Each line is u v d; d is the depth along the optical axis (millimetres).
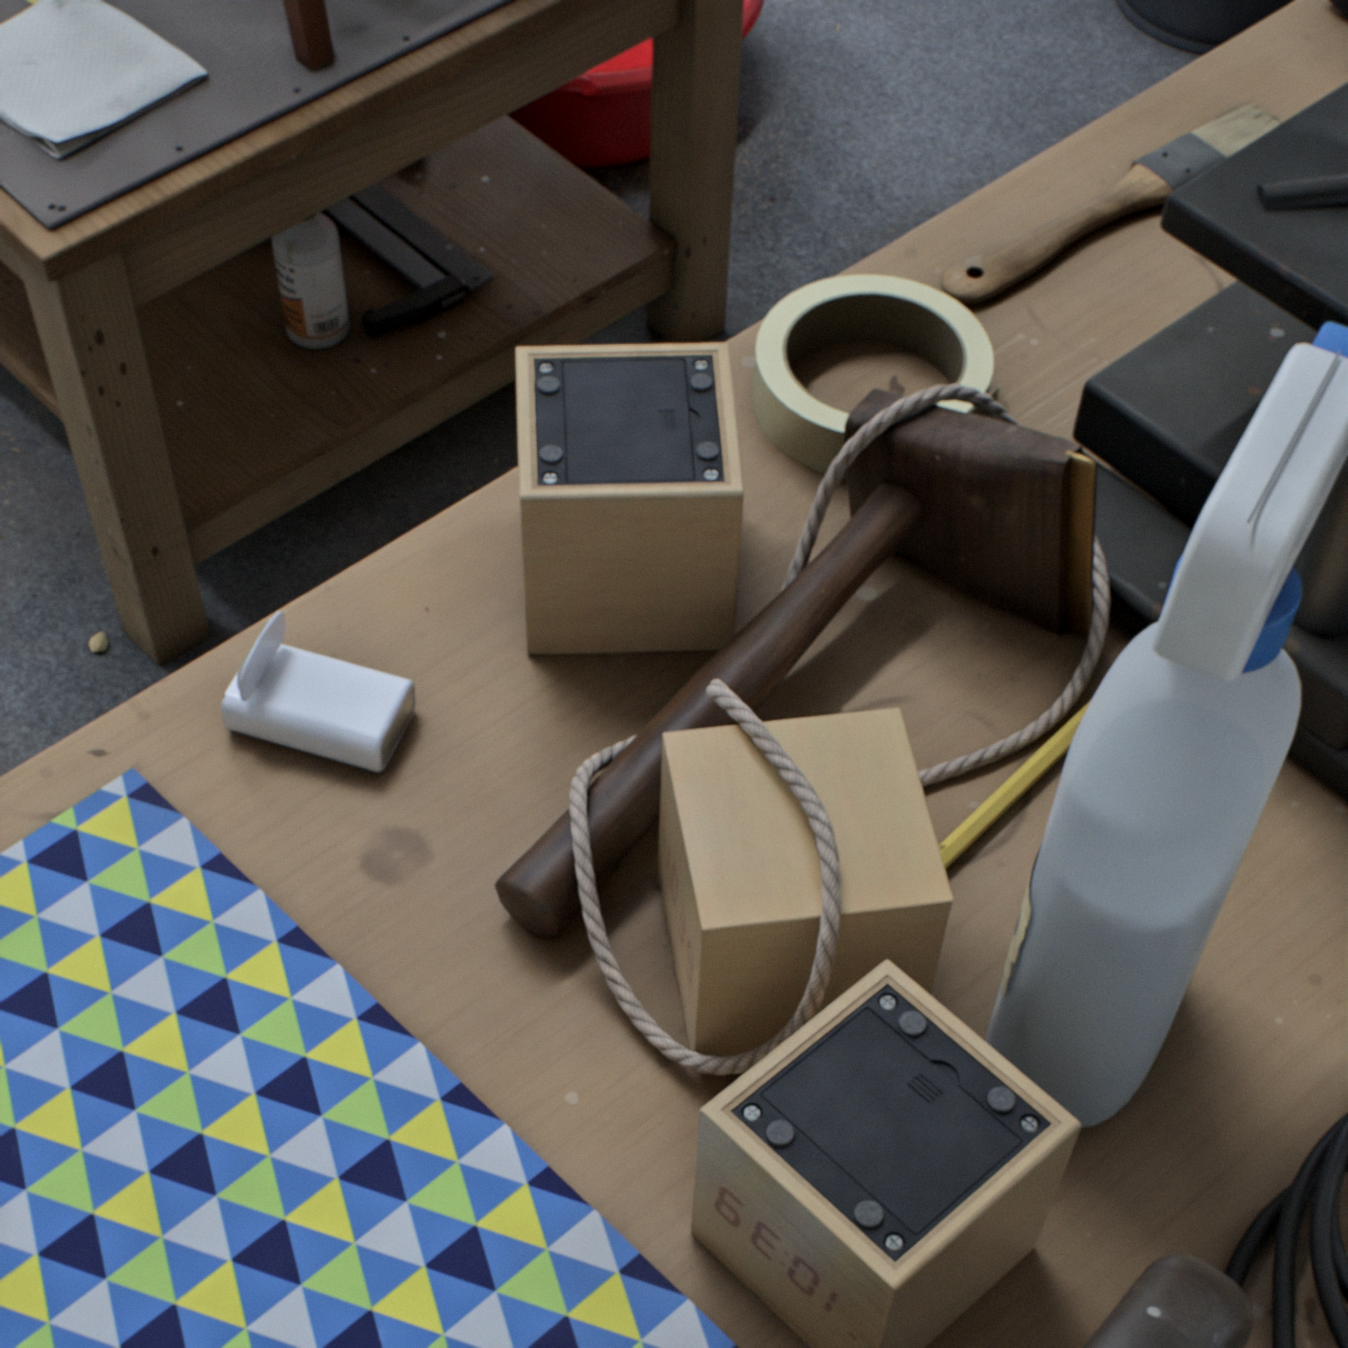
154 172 1596
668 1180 715
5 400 2128
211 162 1613
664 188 2043
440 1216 702
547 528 777
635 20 1842
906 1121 634
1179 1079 739
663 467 775
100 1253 693
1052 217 979
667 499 768
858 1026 651
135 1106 722
